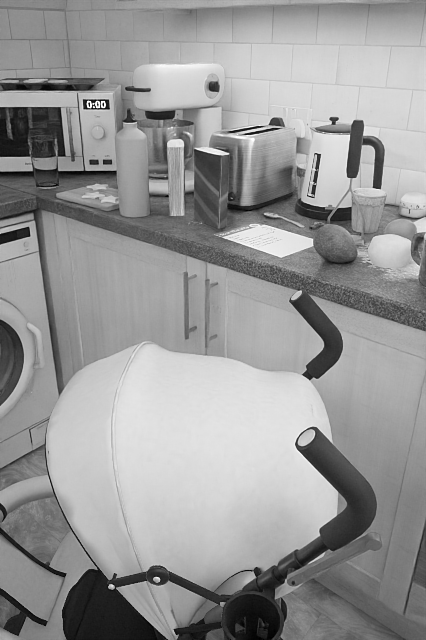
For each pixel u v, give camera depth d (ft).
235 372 2.708
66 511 2.316
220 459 2.304
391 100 4.906
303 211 4.837
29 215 5.570
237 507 2.293
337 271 3.728
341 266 3.810
